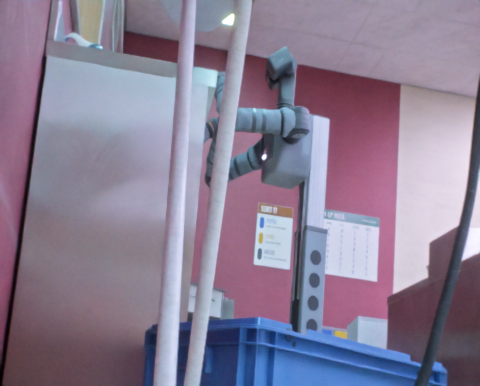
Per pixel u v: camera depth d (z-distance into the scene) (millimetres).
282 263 6326
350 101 6707
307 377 1478
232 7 1604
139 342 1881
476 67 6387
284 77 3262
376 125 6706
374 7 5711
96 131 1962
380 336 4965
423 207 6635
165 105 2006
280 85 3256
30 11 1723
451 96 6881
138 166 1963
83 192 1927
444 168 6737
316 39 6253
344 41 6230
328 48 6370
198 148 1999
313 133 3216
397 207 6594
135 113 1988
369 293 6408
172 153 975
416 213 6613
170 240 875
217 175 1035
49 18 2013
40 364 1833
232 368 1444
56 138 1942
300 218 3211
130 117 1984
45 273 1875
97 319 1875
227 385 1446
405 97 6803
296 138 3077
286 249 6354
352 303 6367
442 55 6267
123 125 1977
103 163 1950
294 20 6014
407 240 6553
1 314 1765
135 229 1932
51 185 1917
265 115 2994
